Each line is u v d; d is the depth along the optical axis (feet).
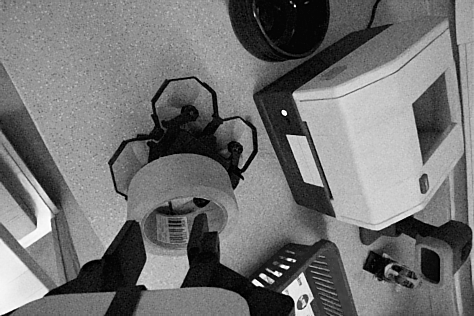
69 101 0.969
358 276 2.000
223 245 1.372
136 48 1.062
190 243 0.530
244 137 1.360
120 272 0.538
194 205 1.228
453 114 1.288
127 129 1.081
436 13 1.761
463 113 1.764
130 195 0.960
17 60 0.874
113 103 1.044
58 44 0.928
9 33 0.856
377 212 1.173
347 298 1.547
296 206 1.597
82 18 0.955
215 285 0.465
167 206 1.200
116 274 0.529
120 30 1.025
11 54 0.864
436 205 2.280
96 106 1.016
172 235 1.099
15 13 0.858
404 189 1.151
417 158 1.120
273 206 1.508
